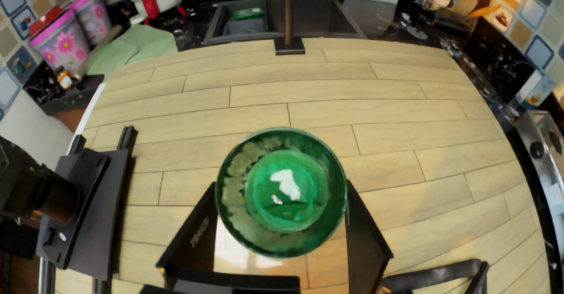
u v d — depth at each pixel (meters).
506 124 0.443
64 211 0.183
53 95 0.640
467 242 0.193
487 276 0.159
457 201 0.226
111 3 0.838
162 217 0.241
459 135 0.285
